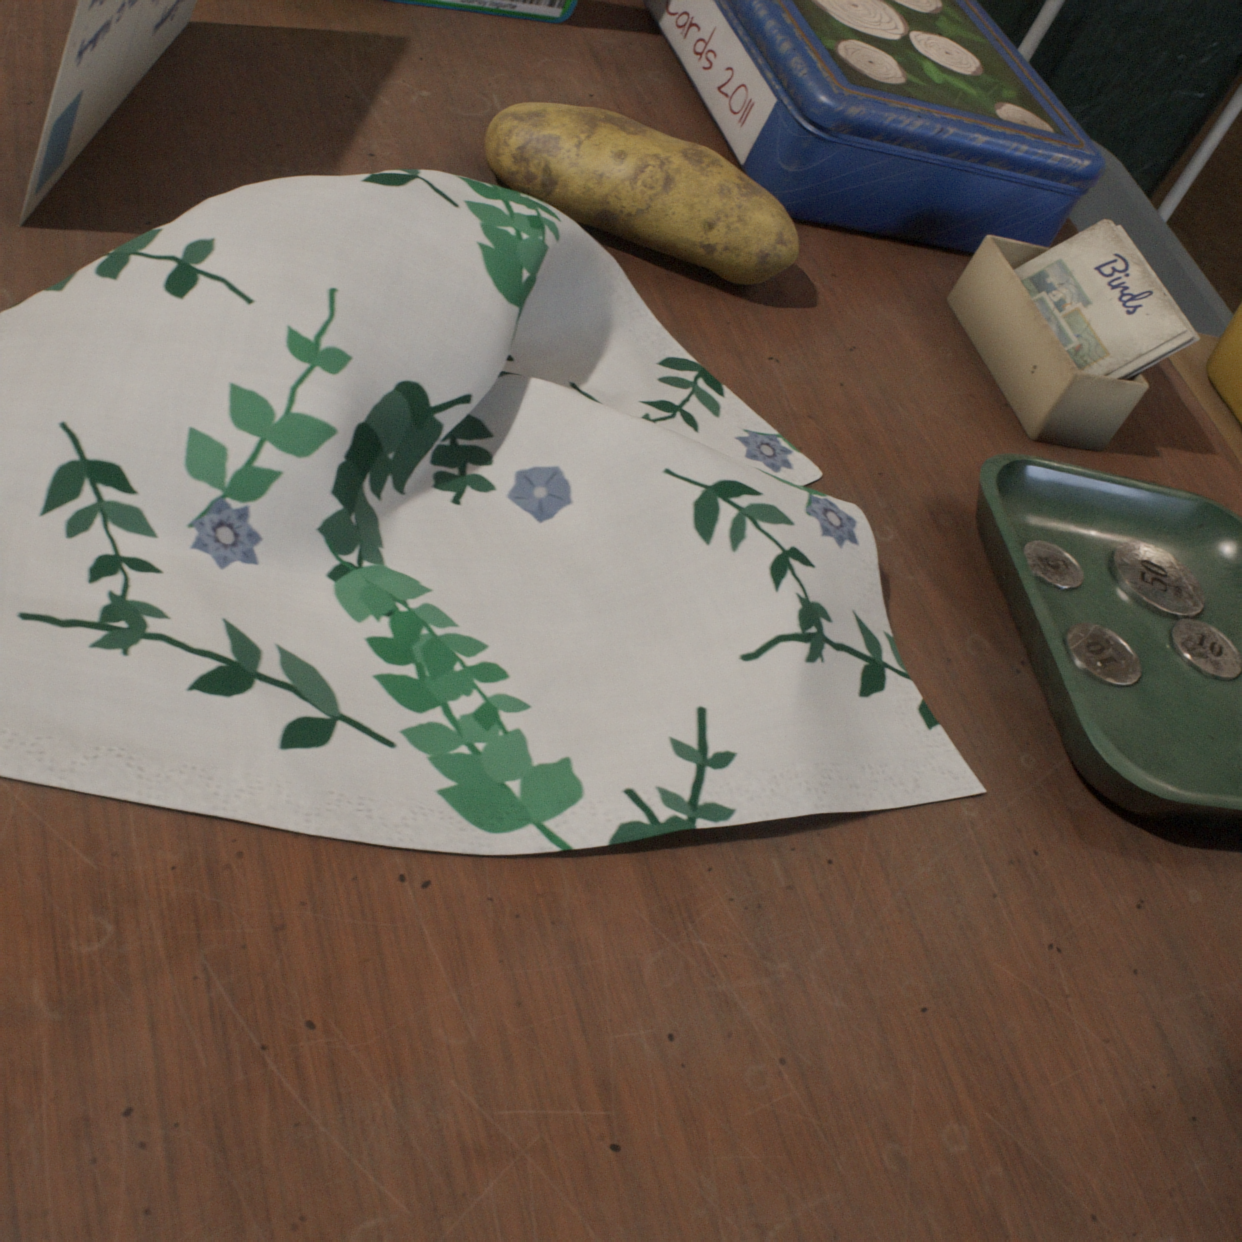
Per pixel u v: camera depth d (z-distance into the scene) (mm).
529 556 470
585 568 472
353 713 411
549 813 409
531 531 476
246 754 392
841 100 616
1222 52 1774
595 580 470
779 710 446
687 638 458
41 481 420
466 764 412
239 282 442
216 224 450
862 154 632
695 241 581
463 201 489
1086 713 475
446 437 489
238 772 387
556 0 691
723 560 470
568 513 481
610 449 485
